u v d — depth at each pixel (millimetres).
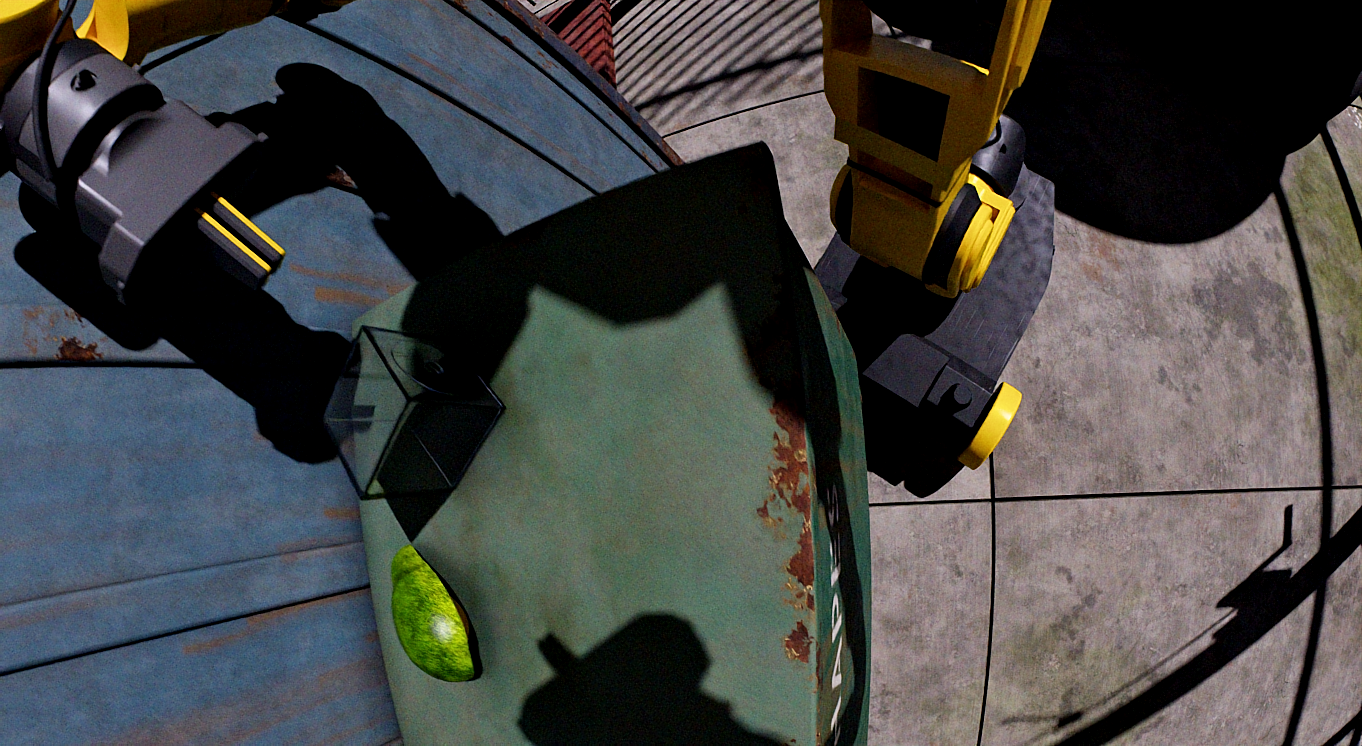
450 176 494
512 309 299
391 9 362
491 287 306
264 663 325
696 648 267
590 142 760
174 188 145
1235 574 708
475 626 348
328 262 373
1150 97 600
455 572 351
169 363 253
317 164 336
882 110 364
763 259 224
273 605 333
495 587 333
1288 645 616
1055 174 803
